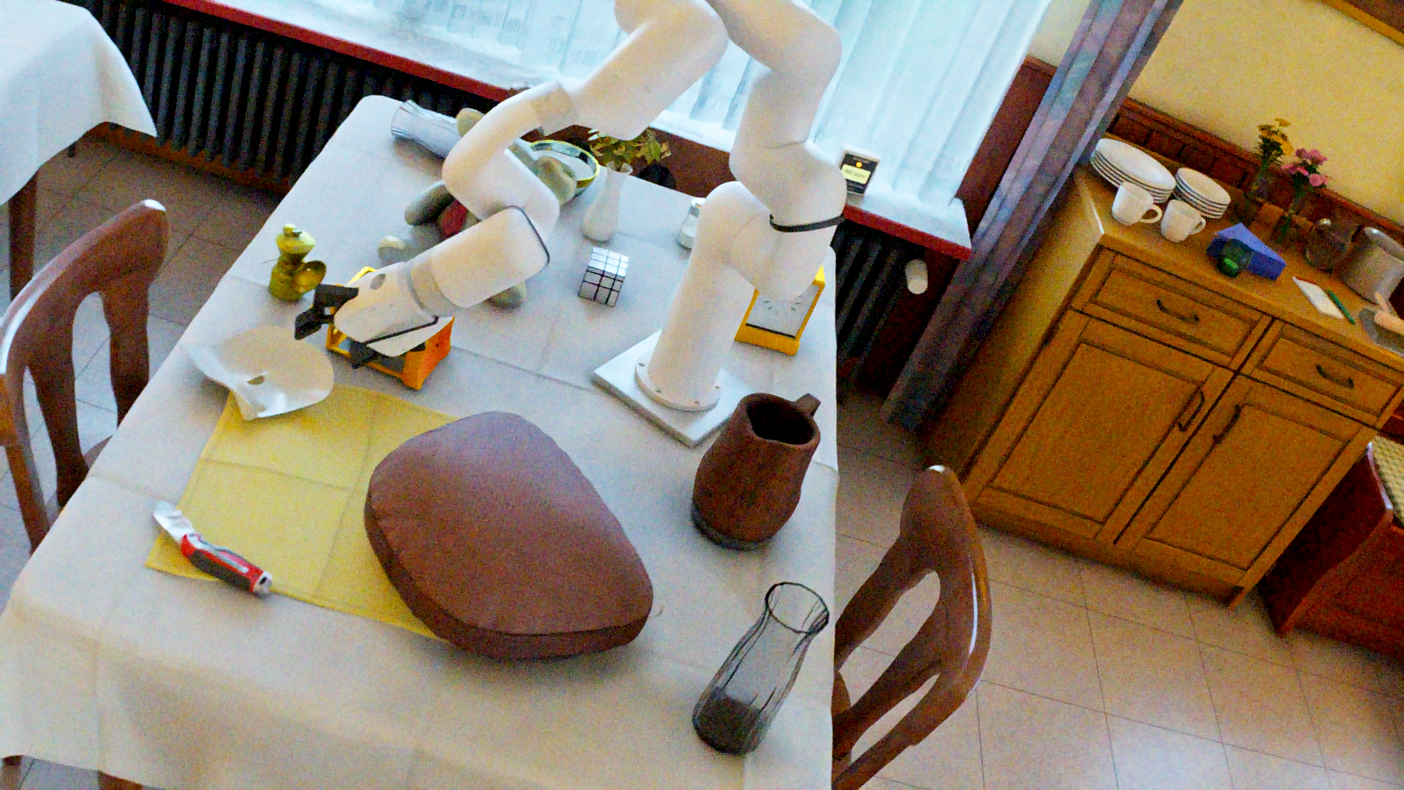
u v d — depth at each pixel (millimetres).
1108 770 2509
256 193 3108
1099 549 3043
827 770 1328
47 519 1496
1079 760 2507
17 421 1330
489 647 1244
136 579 1213
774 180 1453
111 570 1210
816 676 1428
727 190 1568
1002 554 2962
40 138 2011
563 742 1245
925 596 2756
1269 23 2627
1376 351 2540
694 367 1676
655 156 1889
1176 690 2777
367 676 1226
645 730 1290
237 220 2995
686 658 1386
